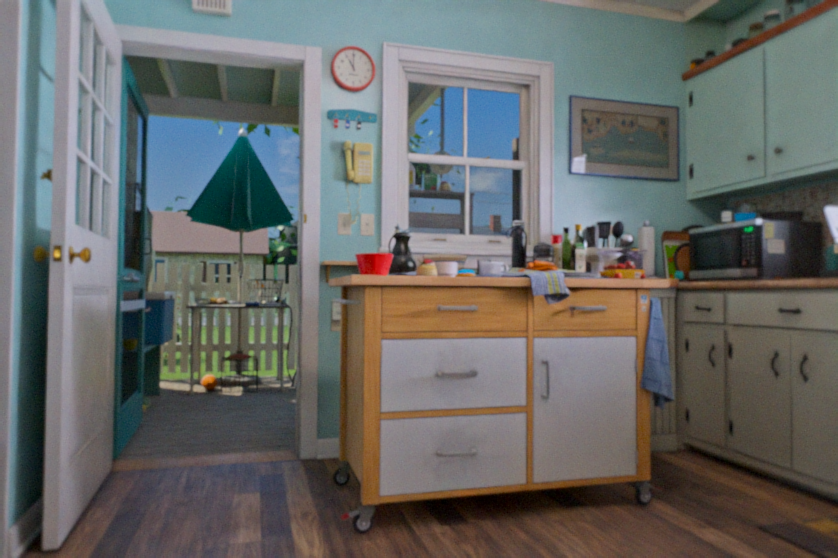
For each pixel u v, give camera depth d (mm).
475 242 3312
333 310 3013
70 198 1974
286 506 2321
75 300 2083
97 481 2454
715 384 2975
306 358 2999
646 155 3560
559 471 2243
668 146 3603
